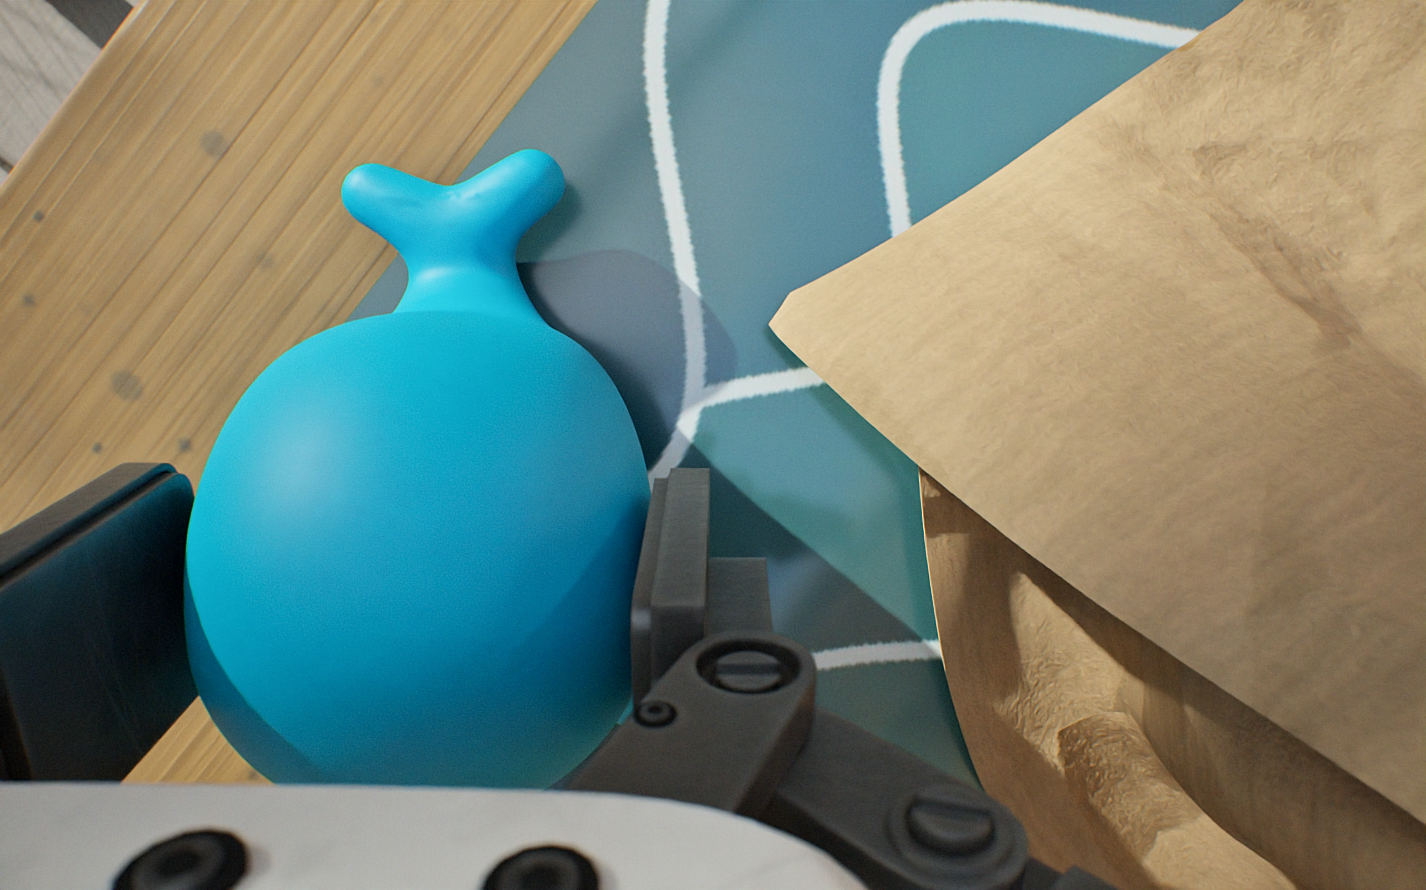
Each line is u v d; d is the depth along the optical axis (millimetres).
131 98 164
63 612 102
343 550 102
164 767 176
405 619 102
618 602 118
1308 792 105
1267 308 138
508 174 152
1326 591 102
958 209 161
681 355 170
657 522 112
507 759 111
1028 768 173
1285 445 118
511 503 109
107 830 54
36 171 165
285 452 107
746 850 55
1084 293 140
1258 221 158
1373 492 110
